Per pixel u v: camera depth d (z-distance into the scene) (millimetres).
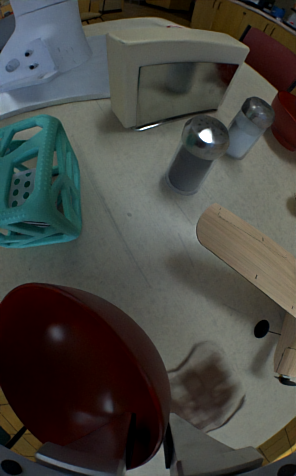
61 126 125
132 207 192
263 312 181
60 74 218
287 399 154
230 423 146
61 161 133
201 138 117
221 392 157
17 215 93
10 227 105
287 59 348
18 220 95
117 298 173
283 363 124
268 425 142
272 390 158
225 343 171
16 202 128
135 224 189
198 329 173
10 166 99
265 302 183
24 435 582
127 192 195
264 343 173
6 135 103
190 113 221
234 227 117
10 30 399
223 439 138
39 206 97
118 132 211
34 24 109
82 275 175
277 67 411
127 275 179
